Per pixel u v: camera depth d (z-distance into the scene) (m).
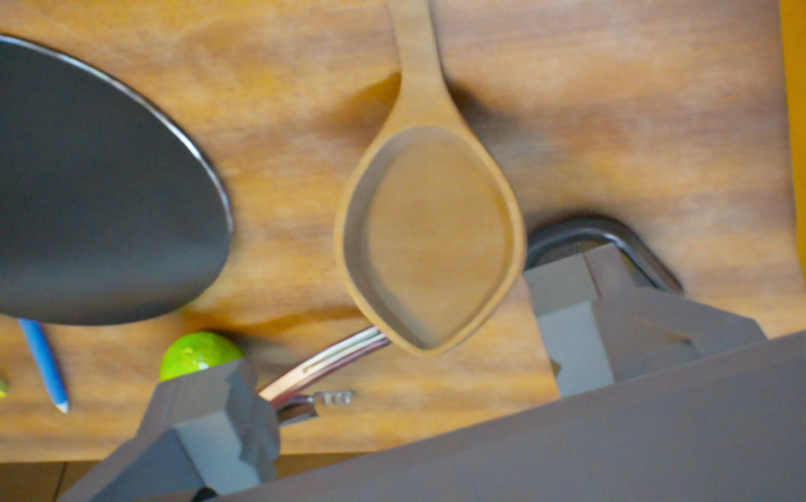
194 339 0.516
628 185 0.411
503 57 0.360
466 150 0.372
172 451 0.139
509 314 0.498
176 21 0.360
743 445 0.085
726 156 0.392
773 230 0.427
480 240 0.380
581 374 0.137
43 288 0.496
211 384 0.146
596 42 0.351
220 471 0.143
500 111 0.383
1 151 0.418
